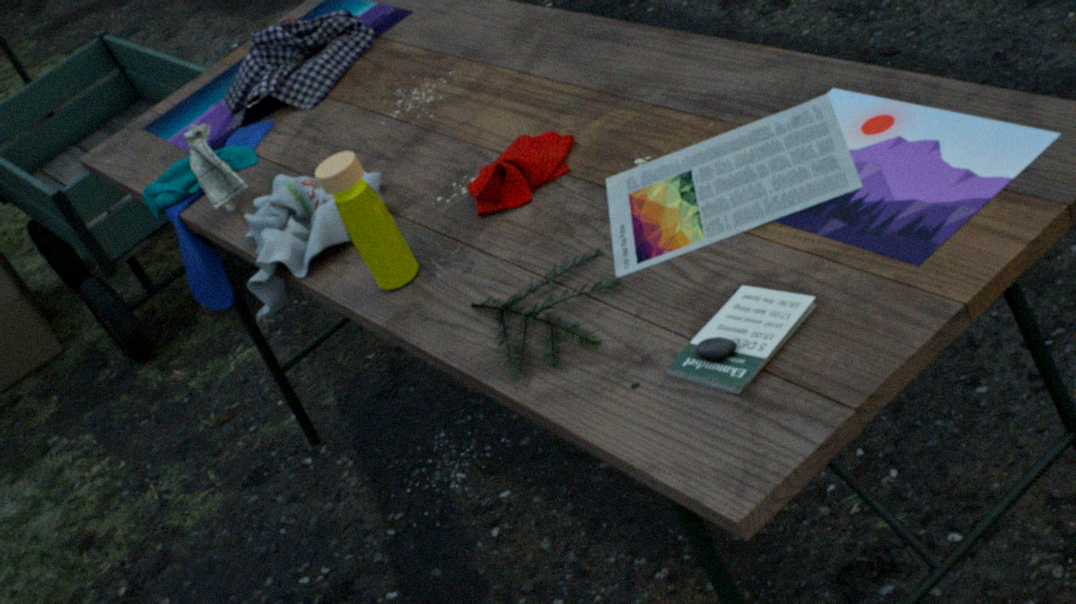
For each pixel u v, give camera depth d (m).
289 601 2.940
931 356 1.599
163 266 4.367
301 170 2.568
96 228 3.672
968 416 2.587
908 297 1.655
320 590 2.928
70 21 6.777
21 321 4.104
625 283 1.901
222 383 3.704
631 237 1.978
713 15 4.193
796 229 1.842
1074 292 2.722
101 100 4.511
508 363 1.867
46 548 3.443
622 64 2.388
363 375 3.472
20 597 3.313
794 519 2.563
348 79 2.802
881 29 3.751
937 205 1.762
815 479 2.618
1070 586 2.230
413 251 2.188
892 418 2.658
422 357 1.999
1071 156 1.733
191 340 3.944
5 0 7.556
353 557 2.966
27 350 4.138
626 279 1.907
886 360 1.589
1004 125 1.833
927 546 2.399
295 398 3.226
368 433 3.280
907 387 2.705
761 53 2.229
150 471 3.521
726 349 1.673
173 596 3.105
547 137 2.260
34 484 3.691
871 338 1.626
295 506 3.178
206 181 2.501
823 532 2.513
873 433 2.648
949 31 3.611
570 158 2.215
